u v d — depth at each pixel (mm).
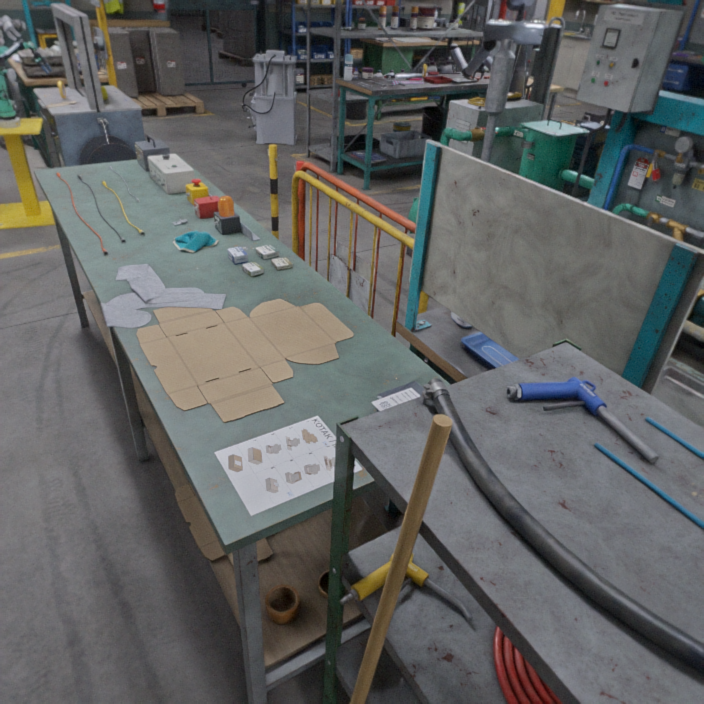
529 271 1274
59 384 2785
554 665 617
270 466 1238
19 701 1622
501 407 974
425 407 964
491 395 1000
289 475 1219
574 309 1197
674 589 702
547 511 792
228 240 2190
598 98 2727
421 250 1569
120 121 4134
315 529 1893
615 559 733
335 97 5347
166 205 2452
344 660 1299
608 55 2630
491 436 913
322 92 5661
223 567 1759
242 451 1271
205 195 2474
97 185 2610
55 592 1897
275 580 1732
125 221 2289
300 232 2832
